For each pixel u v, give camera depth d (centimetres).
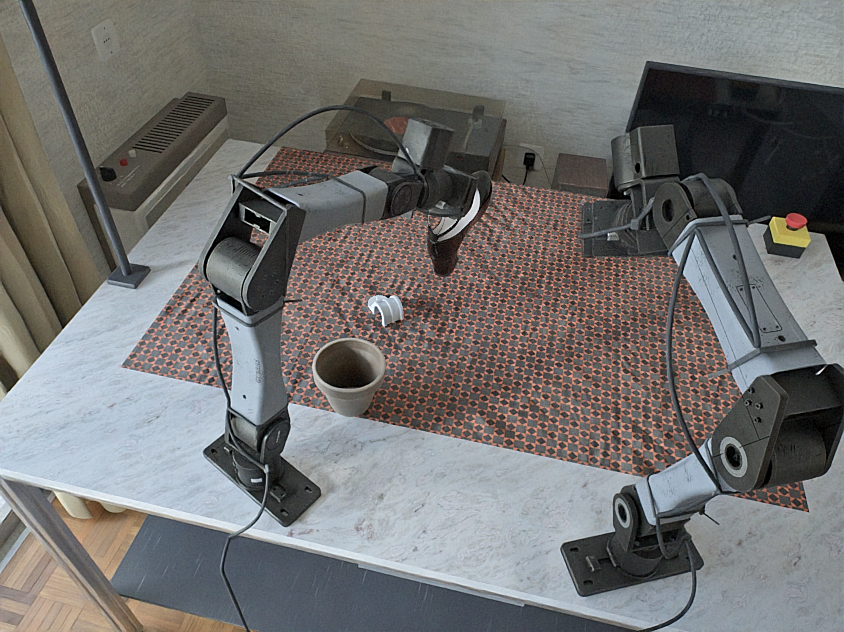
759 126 162.7
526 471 98.9
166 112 191.8
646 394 110.6
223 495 93.7
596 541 90.2
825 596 87.2
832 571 89.8
